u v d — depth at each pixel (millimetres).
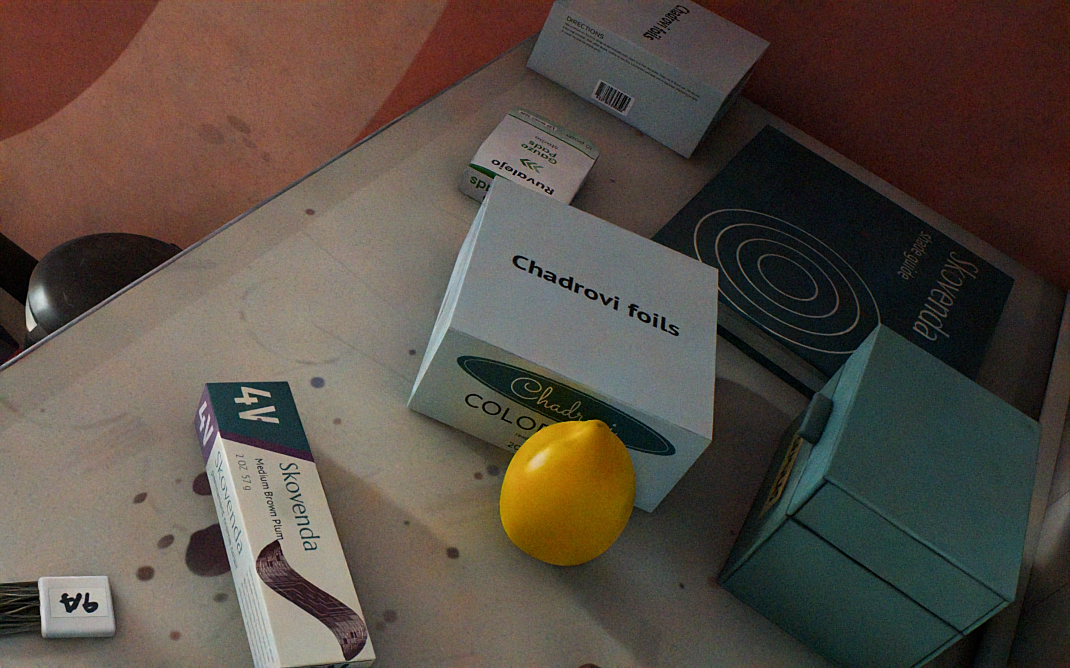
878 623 466
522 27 1018
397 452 551
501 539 523
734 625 505
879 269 684
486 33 1049
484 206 609
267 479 491
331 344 596
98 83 1483
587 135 788
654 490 535
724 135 827
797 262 672
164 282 611
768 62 867
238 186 1402
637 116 802
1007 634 507
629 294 565
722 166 793
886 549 446
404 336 609
